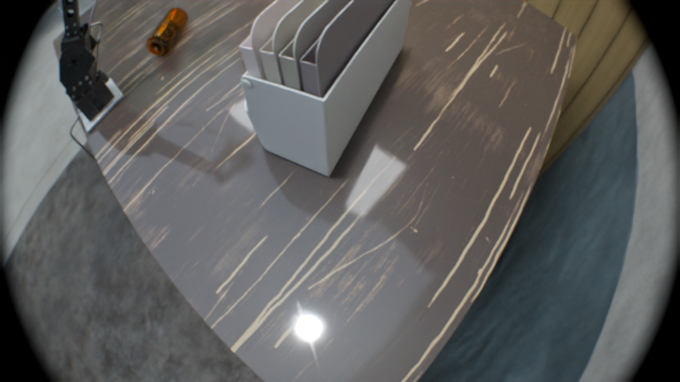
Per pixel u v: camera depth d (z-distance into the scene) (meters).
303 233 0.412
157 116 0.510
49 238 1.337
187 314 1.206
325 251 0.401
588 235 0.557
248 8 0.654
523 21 0.651
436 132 0.479
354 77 0.351
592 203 0.617
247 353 0.343
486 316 0.900
